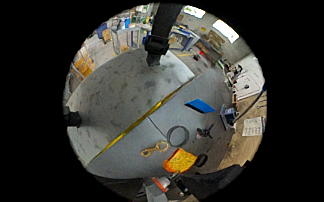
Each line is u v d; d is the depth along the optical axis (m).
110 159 0.103
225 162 0.207
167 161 0.151
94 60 0.790
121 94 0.182
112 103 0.166
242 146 0.174
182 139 0.195
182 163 0.160
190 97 0.244
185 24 1.943
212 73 0.393
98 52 0.849
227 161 0.199
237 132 0.315
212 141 0.239
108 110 0.156
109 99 0.164
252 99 0.285
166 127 0.189
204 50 2.548
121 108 0.173
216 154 0.235
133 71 0.212
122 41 1.215
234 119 0.240
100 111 0.144
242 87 0.565
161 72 0.249
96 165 0.063
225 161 0.215
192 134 0.211
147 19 0.914
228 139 0.309
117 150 0.124
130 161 0.127
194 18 1.158
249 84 0.399
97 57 0.834
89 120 0.117
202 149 0.211
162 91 0.230
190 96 0.245
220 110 0.311
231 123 0.246
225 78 0.528
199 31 1.906
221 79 0.453
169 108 0.205
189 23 1.722
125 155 0.128
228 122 0.289
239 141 0.234
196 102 0.178
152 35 0.099
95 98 0.142
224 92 0.403
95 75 0.150
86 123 0.108
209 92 0.302
